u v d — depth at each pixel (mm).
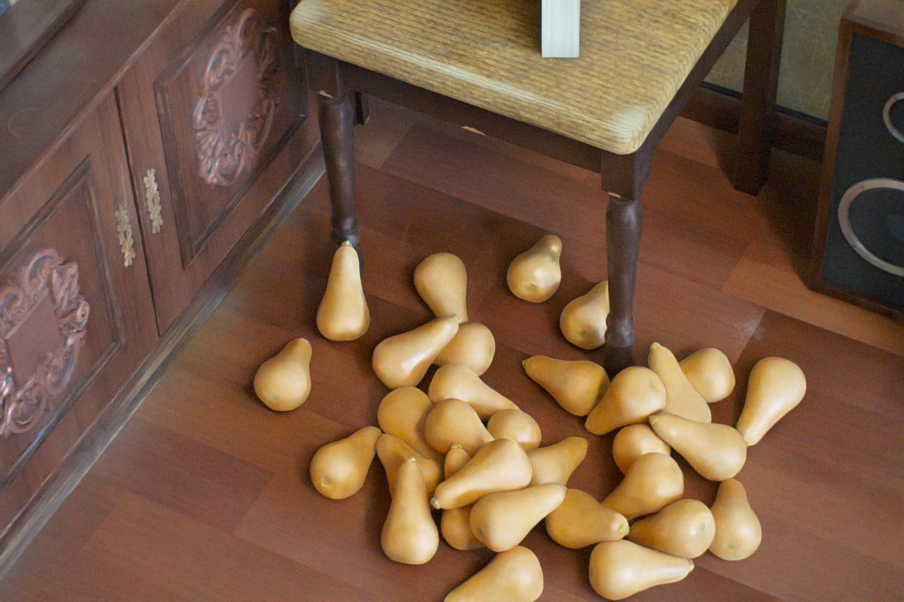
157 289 2857
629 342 2854
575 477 2833
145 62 2646
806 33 3059
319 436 2886
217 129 2854
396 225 3125
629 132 2556
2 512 2693
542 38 2605
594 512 2698
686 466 2840
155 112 2705
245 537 2785
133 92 2644
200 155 2834
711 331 2985
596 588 2686
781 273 3049
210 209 2914
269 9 2879
